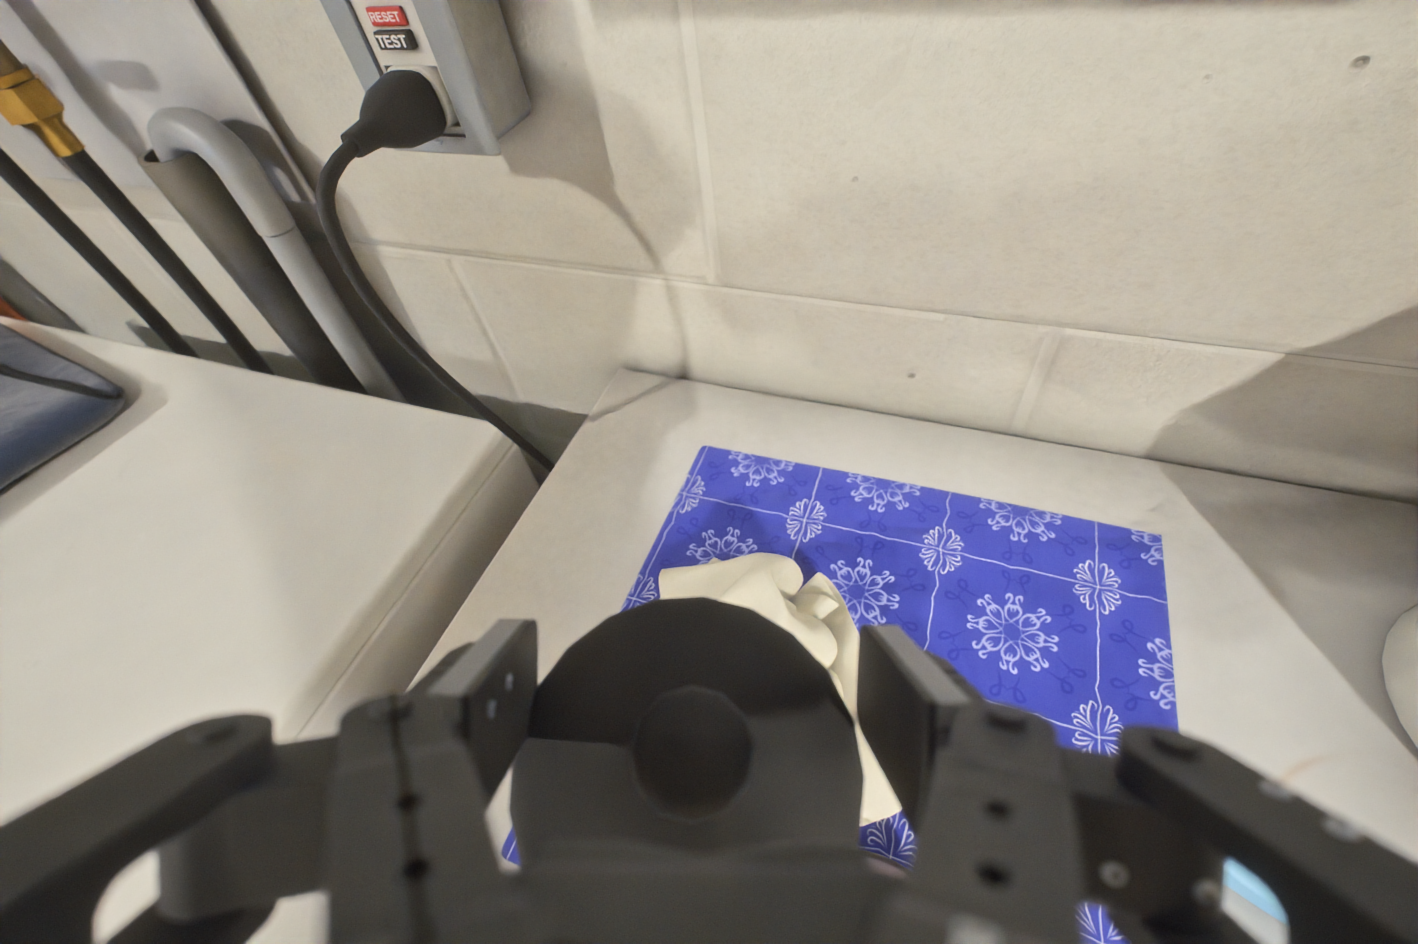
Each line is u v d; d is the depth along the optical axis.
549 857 0.058
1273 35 0.222
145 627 0.375
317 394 0.502
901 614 0.326
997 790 0.059
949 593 0.330
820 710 0.124
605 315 0.453
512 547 0.382
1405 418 0.307
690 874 0.055
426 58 0.291
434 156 0.396
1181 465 0.367
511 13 0.311
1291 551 0.325
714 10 0.278
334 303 0.490
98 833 0.057
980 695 0.102
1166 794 0.071
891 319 0.368
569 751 0.118
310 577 0.385
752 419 0.430
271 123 0.424
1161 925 0.074
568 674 0.126
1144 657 0.298
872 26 0.262
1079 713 0.285
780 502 0.381
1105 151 0.267
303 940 0.263
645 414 0.445
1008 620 0.317
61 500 0.455
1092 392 0.358
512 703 0.109
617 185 0.365
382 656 0.386
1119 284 0.307
